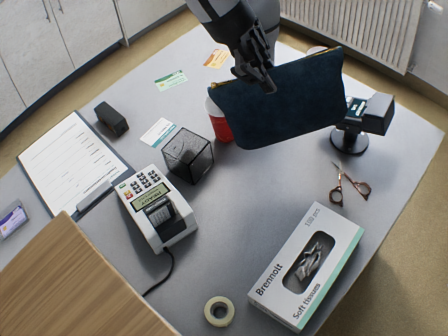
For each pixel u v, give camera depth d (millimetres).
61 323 323
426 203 1574
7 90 1809
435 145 856
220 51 1109
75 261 363
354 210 774
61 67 2051
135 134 941
